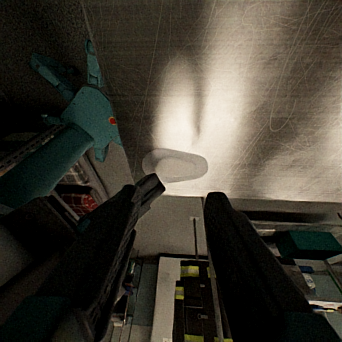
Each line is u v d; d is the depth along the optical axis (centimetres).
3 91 96.6
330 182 17.3
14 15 70.7
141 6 8.2
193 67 10.1
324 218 185.1
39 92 95.7
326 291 327.5
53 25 72.4
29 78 90.1
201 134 13.8
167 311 255.0
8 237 7.9
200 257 323.5
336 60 9.4
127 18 8.6
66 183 133.8
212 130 13.4
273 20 8.3
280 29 8.6
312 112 11.8
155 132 13.9
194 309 101.3
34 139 80.1
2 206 27.5
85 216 11.8
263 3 7.9
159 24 8.7
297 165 15.8
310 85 10.5
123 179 153.8
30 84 92.5
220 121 12.8
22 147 74.1
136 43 9.4
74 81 89.8
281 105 11.5
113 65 10.3
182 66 10.1
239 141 14.1
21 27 73.6
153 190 13.9
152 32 9.0
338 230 165.5
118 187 164.4
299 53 9.3
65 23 71.6
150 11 8.4
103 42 9.5
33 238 8.4
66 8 68.0
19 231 8.1
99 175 151.5
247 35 8.8
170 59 9.9
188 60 9.9
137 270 362.2
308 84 10.4
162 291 275.5
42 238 8.6
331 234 167.7
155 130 13.8
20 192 51.2
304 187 18.2
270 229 171.6
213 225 8.7
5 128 99.9
